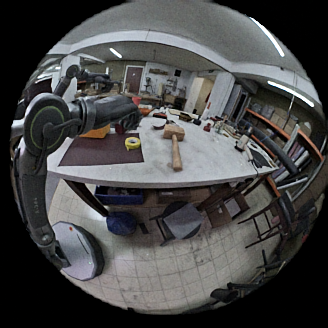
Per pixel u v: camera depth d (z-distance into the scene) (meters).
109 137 0.414
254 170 0.517
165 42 1.109
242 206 0.887
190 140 0.581
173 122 0.724
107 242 0.531
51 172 0.176
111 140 0.399
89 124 0.107
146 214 0.895
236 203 0.961
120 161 0.322
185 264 0.518
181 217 0.523
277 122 1.307
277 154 0.775
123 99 0.170
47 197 0.453
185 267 0.489
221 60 1.452
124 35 0.746
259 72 0.862
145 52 1.913
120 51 1.621
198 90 3.875
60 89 0.154
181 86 4.134
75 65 0.128
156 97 2.274
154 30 0.804
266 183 1.841
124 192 0.749
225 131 1.056
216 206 0.898
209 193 1.060
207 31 0.596
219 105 2.461
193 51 1.319
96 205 0.541
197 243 0.721
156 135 0.528
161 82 3.858
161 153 0.415
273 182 1.449
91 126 0.117
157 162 0.367
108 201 0.661
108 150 0.347
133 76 3.372
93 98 1.383
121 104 0.163
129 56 2.250
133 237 0.666
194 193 1.023
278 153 0.756
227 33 0.430
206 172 0.388
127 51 1.713
